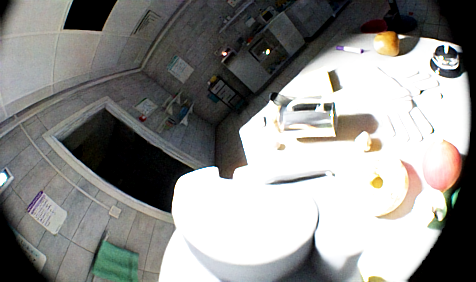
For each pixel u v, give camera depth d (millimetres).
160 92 2511
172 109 2426
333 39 417
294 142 338
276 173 57
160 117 1988
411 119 83
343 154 199
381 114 151
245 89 2901
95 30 779
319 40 1786
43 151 359
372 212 78
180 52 2428
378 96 164
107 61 1346
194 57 2504
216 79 2432
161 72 2589
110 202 653
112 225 529
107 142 3141
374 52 210
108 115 2385
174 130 2037
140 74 2354
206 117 3183
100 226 450
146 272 397
